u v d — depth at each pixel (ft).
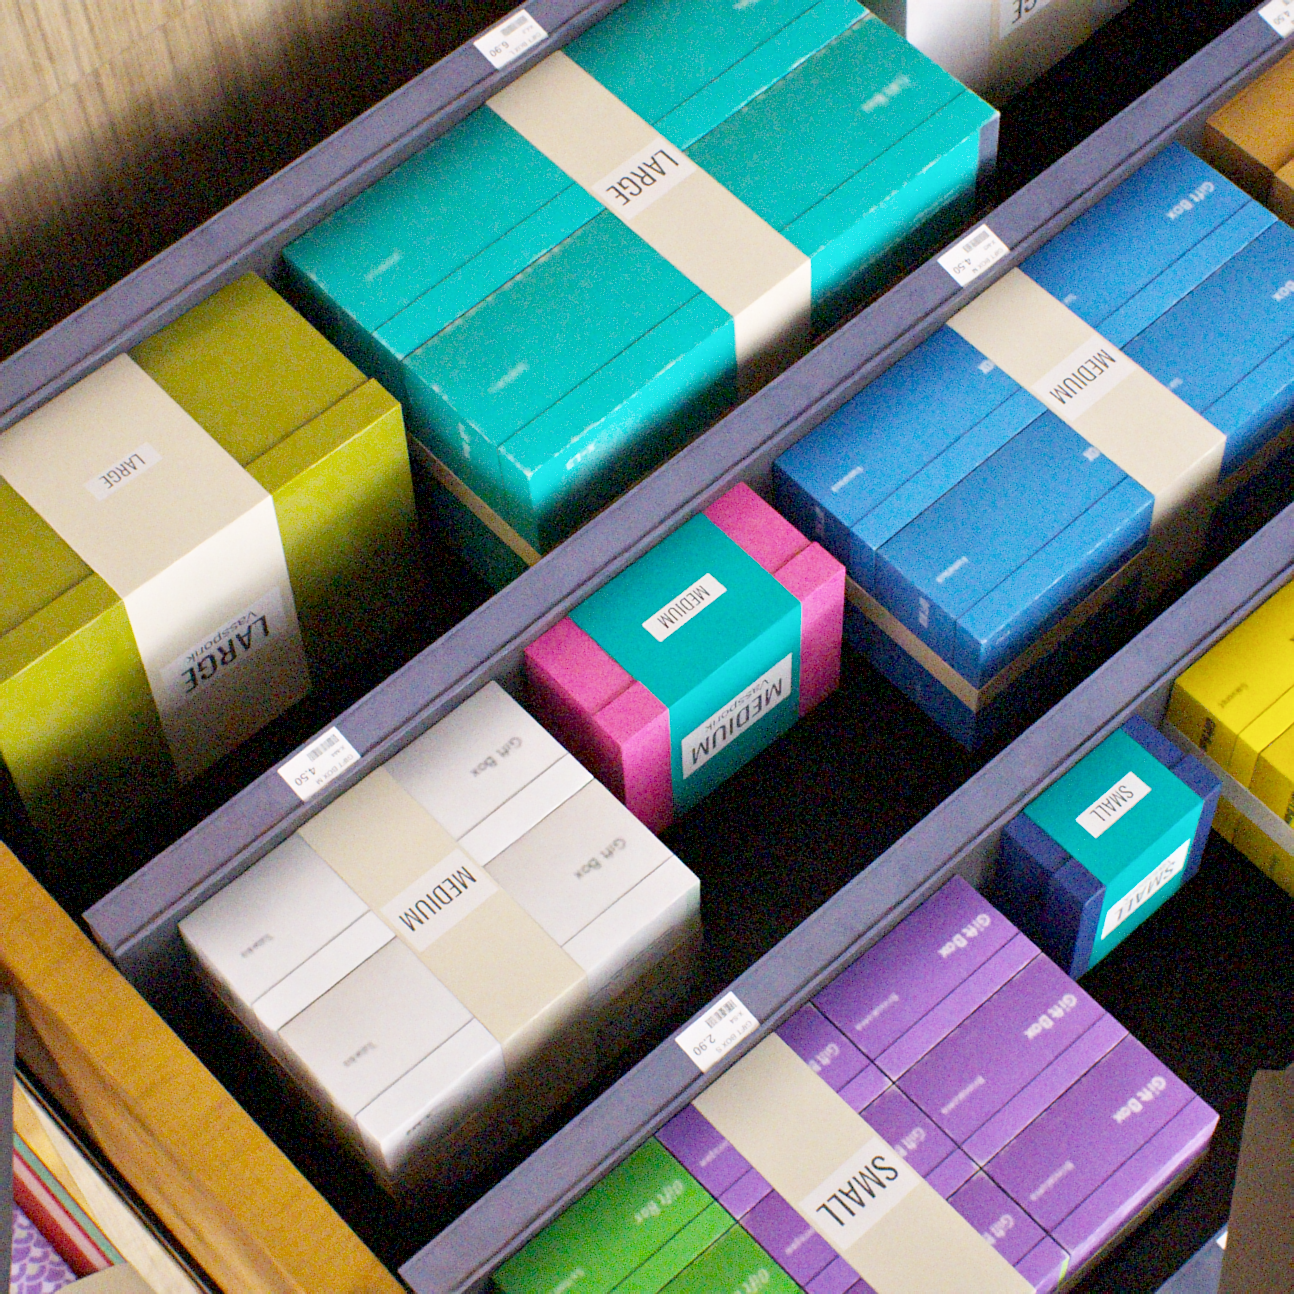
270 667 6.905
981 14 7.487
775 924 7.205
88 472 6.452
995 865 6.458
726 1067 6.049
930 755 7.430
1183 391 6.781
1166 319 6.881
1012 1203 5.910
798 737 7.463
